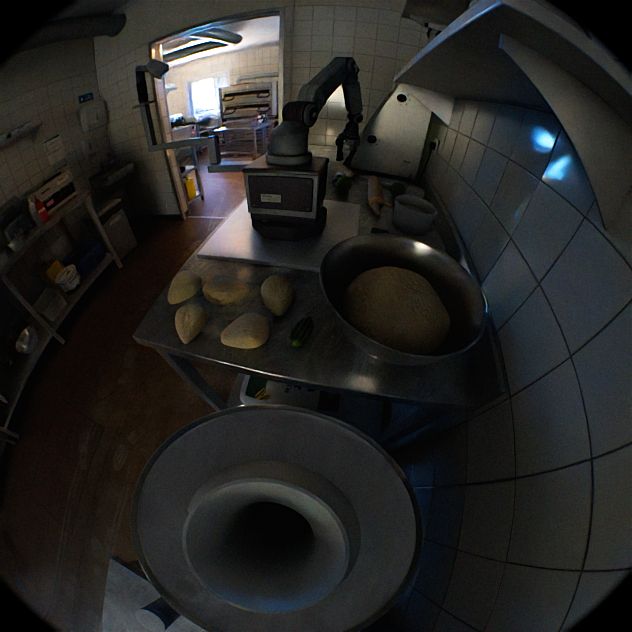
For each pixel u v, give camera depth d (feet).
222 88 11.248
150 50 2.765
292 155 1.752
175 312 1.731
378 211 2.595
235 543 1.011
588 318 0.622
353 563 0.866
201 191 8.944
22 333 3.590
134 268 6.459
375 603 0.686
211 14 2.131
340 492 1.145
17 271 3.659
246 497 0.990
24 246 2.767
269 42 8.960
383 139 3.283
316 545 0.886
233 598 0.564
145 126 1.567
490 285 1.539
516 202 1.187
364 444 1.340
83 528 2.112
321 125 4.957
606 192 0.375
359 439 1.355
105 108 4.167
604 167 0.314
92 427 3.499
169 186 7.033
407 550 0.909
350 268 1.804
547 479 0.601
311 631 0.555
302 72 3.770
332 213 2.626
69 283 4.608
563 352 0.759
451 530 1.081
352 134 2.484
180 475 1.146
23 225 2.934
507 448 0.970
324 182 2.036
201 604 0.615
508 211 1.296
